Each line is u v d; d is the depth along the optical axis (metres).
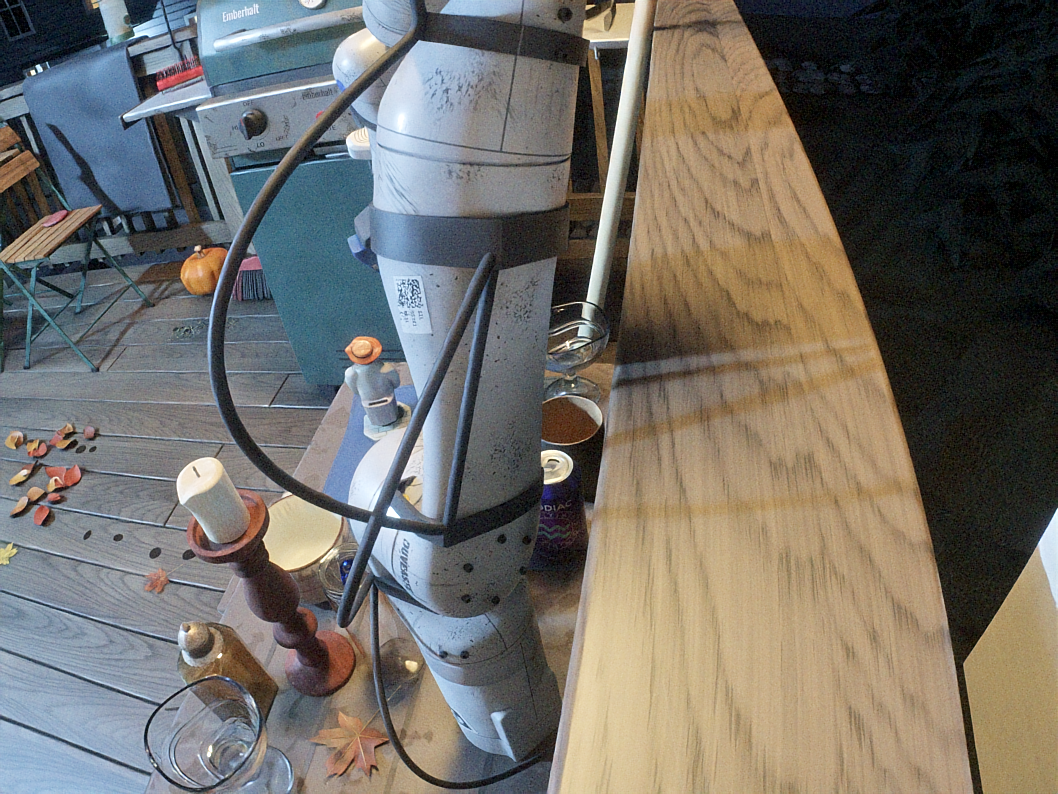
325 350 1.695
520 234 0.301
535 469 0.395
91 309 2.568
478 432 0.350
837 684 0.197
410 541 0.382
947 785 0.162
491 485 0.369
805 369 0.312
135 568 1.493
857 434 0.277
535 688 0.536
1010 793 0.225
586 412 0.818
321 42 1.213
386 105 0.295
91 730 1.156
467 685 0.495
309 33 1.203
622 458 0.285
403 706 0.633
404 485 0.402
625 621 0.227
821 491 0.257
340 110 0.246
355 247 0.737
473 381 0.316
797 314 0.345
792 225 0.415
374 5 0.418
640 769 0.187
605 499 0.270
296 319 1.646
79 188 2.421
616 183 1.019
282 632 0.615
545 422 0.824
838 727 0.185
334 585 0.564
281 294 1.604
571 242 2.395
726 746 0.188
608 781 0.185
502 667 0.486
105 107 2.182
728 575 0.235
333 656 0.664
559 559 0.734
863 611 0.215
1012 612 0.253
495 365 0.337
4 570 1.511
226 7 1.206
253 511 0.544
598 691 0.209
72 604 1.416
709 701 0.201
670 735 0.194
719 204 0.445
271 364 2.064
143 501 1.667
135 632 1.362
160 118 2.314
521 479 0.384
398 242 0.307
